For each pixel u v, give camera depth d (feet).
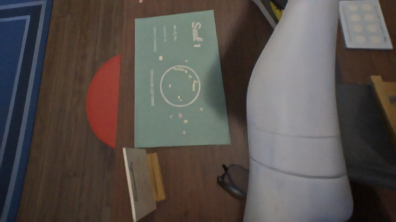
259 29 2.395
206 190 2.021
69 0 6.630
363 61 2.150
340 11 2.285
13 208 5.094
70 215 4.869
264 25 2.400
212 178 2.042
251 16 2.454
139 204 1.719
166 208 2.029
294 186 0.784
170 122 2.234
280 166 0.801
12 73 6.147
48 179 5.157
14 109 5.807
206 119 2.190
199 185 2.041
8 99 5.922
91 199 4.890
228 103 2.213
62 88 5.787
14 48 6.390
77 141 5.310
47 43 6.282
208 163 2.082
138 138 2.235
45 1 6.744
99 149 5.175
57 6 6.629
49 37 6.334
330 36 0.826
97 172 5.032
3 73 6.191
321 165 0.781
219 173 2.045
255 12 2.461
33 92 5.871
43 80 5.944
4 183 5.284
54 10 6.600
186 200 2.023
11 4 6.910
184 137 2.172
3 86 6.065
